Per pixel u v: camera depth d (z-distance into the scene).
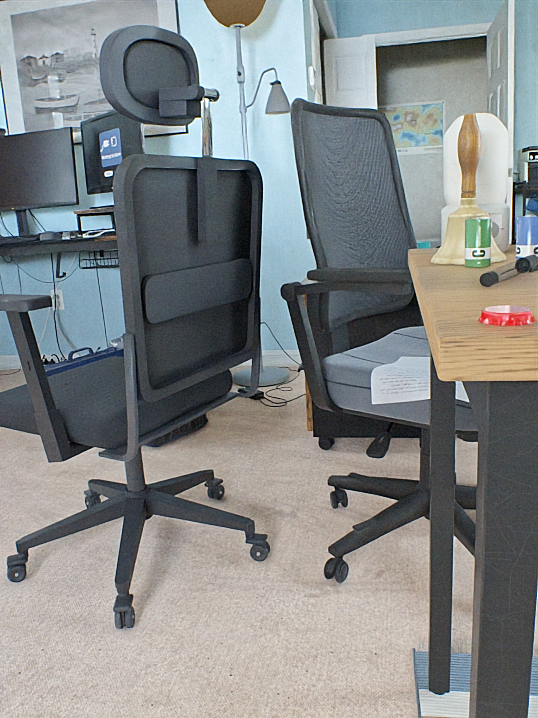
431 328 0.375
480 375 0.322
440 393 0.890
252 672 1.107
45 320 3.485
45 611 1.318
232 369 3.262
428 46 5.884
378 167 1.572
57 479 2.005
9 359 3.579
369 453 1.252
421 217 6.289
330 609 1.271
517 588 0.380
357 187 1.535
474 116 0.650
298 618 1.249
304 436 2.248
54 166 2.983
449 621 0.977
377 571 1.393
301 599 1.311
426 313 0.428
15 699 1.070
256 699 1.043
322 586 1.351
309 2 3.081
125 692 1.076
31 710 1.043
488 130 0.732
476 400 0.459
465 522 1.356
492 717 0.406
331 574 1.368
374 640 1.170
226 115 3.021
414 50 5.916
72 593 1.379
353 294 1.511
